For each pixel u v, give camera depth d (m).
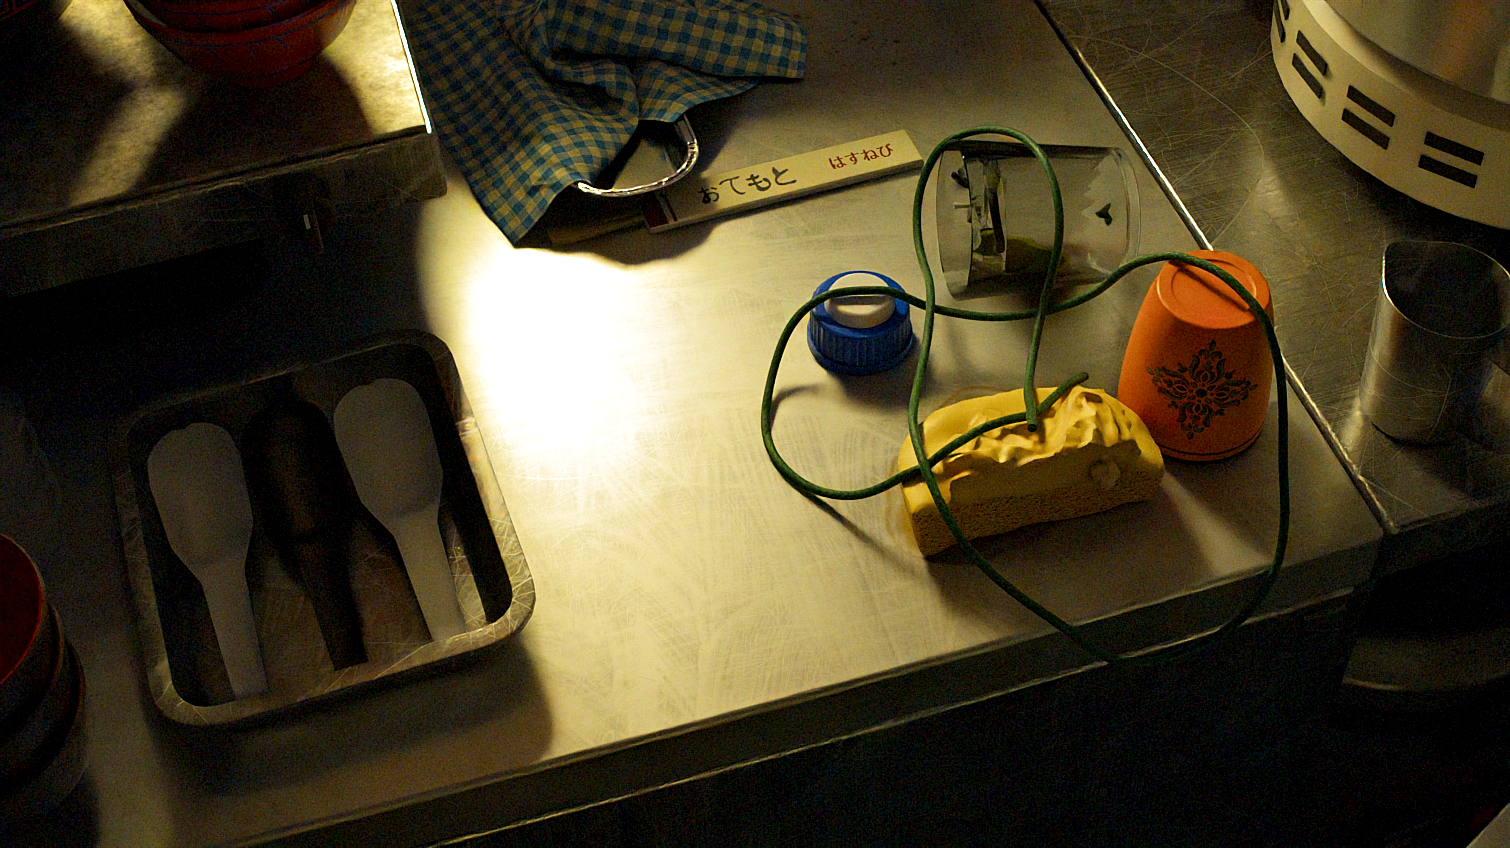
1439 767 1.363
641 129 1.134
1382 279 0.931
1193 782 1.062
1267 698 1.019
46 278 0.935
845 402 0.994
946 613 0.905
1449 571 1.321
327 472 0.950
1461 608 1.301
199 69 0.936
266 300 1.053
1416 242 0.947
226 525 0.938
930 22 1.203
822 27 1.202
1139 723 0.994
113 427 0.946
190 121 0.954
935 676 0.896
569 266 1.065
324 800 0.844
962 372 1.006
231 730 0.859
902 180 1.106
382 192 0.963
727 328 1.031
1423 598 1.307
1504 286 0.936
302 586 0.920
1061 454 0.891
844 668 0.886
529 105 1.121
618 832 0.918
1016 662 0.909
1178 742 1.023
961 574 0.920
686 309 1.041
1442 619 1.296
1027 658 0.909
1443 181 1.026
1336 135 1.068
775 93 1.160
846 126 1.138
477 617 0.907
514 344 1.026
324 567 0.910
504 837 0.892
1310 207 1.085
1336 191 1.094
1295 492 0.948
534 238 1.080
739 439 0.979
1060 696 0.950
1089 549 0.928
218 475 0.949
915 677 0.891
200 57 0.917
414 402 0.962
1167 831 1.097
